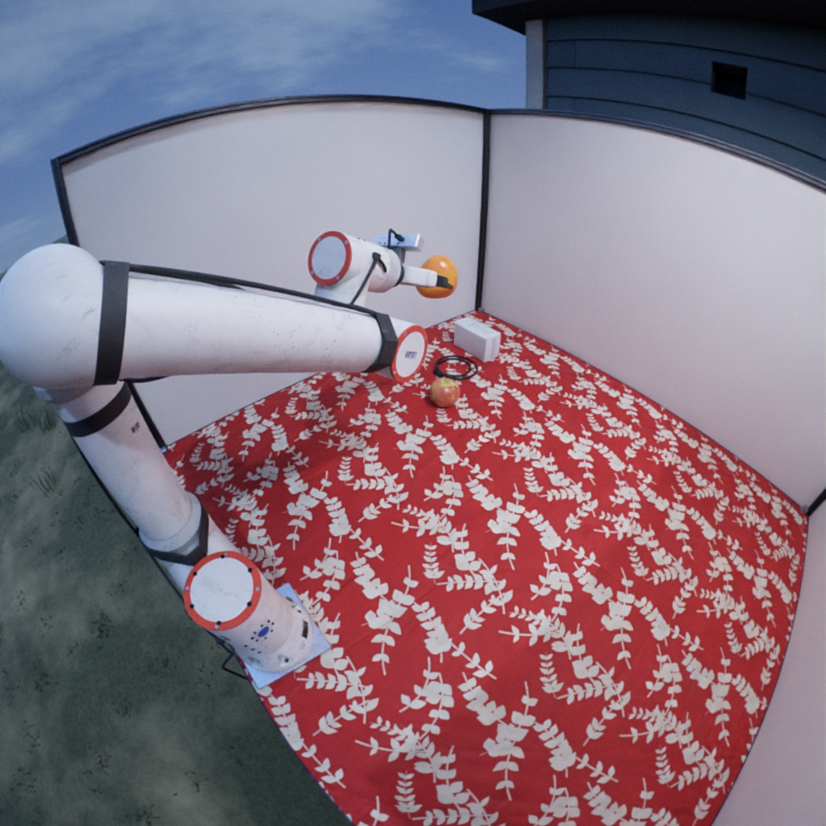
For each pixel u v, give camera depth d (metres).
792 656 0.326
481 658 0.509
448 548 0.676
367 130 0.779
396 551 0.674
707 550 0.599
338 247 0.452
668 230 0.725
